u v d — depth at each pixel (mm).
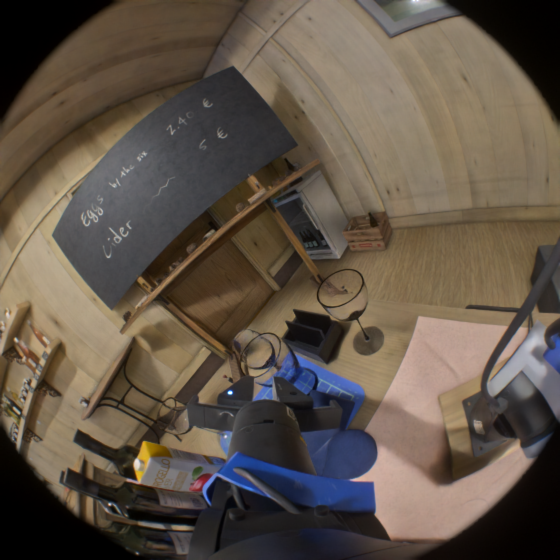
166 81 1029
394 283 1197
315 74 913
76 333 866
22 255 494
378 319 345
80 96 405
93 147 837
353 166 1453
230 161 1027
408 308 314
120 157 762
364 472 141
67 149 655
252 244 1905
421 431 144
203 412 128
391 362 261
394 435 165
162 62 735
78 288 907
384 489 103
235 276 1893
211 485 54
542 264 260
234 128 953
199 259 1198
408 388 208
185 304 1584
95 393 798
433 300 887
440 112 620
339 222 1812
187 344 1505
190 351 1519
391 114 880
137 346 1221
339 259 1860
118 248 949
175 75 1021
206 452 287
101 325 1030
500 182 586
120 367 942
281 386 197
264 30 655
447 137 718
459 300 750
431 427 138
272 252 2058
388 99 798
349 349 338
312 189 1568
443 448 102
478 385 122
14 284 425
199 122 868
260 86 1214
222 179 1052
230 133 959
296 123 1411
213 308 1753
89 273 900
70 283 857
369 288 1326
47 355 539
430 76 460
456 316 227
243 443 80
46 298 686
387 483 109
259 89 1248
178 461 163
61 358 723
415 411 173
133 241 977
